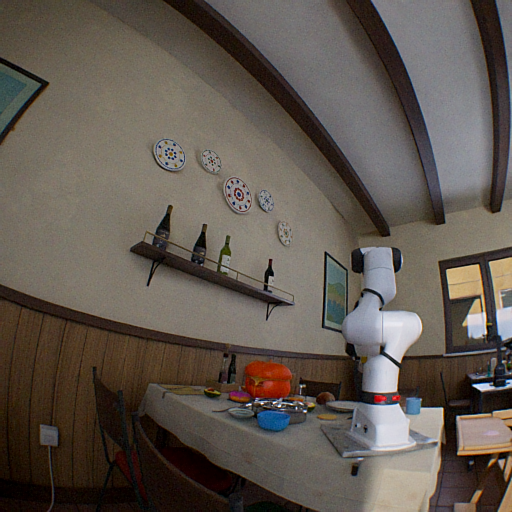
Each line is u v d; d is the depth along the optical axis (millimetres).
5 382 628
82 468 738
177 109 1592
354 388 3031
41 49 831
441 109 1647
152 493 323
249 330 1749
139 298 1204
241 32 1422
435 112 1700
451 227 2957
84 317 960
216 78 1833
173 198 1469
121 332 1078
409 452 423
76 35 999
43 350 801
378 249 814
